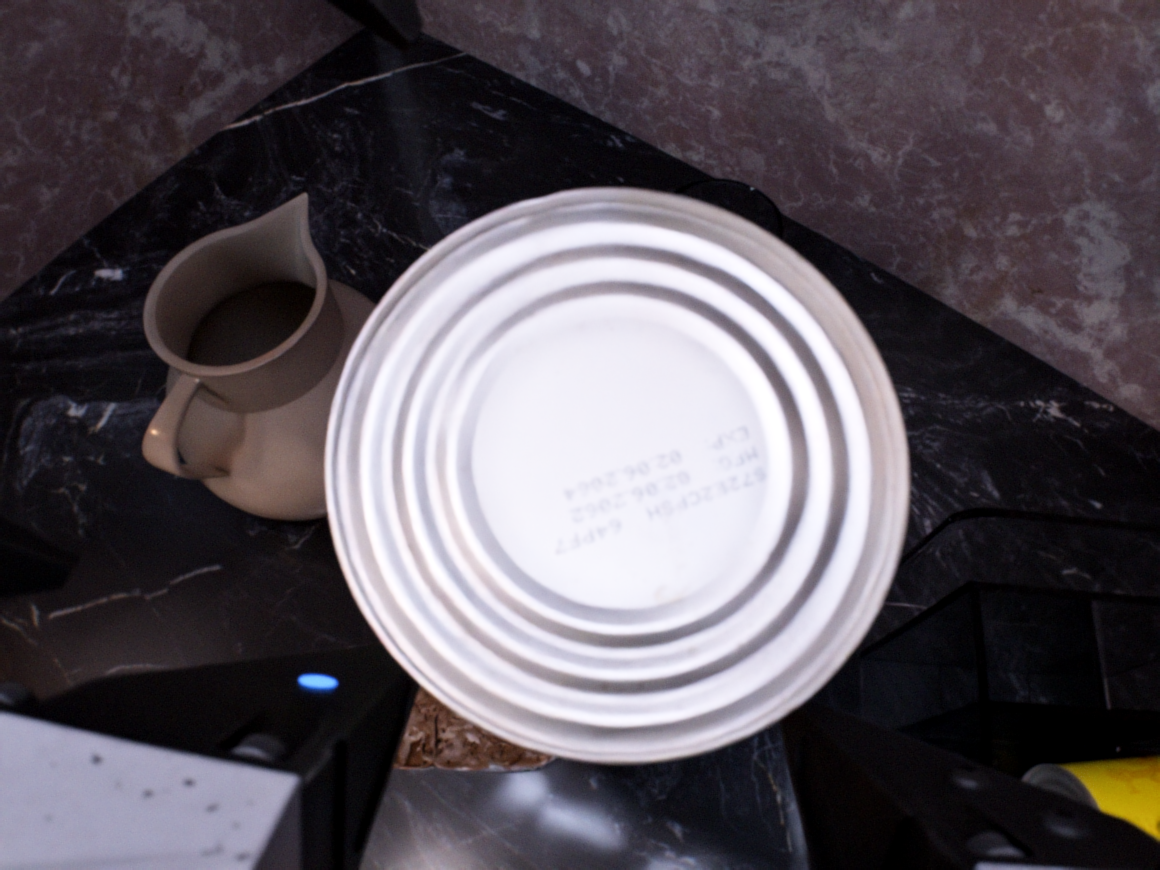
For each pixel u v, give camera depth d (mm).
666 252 108
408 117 654
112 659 439
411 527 96
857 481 102
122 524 479
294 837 66
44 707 72
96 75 526
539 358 103
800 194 580
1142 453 512
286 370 354
